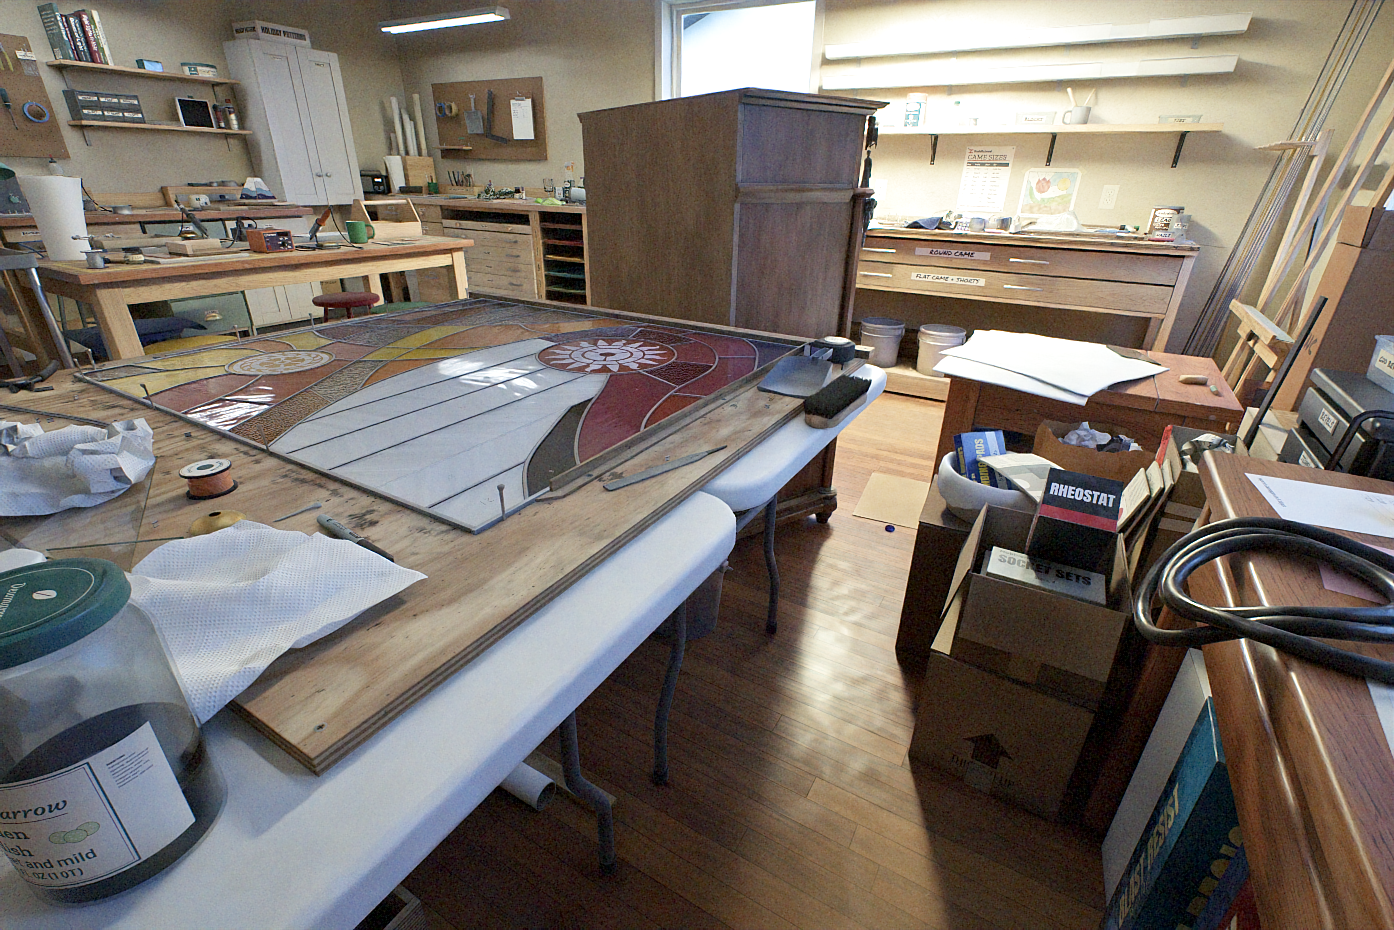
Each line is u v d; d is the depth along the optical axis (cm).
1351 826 38.5
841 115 166.6
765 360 131.1
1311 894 44.3
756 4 392.0
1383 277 129.7
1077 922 104.4
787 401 108.8
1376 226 139.9
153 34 398.4
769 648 163.4
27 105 354.4
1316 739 44.6
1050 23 315.3
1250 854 53.9
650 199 192.4
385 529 67.5
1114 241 280.1
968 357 190.5
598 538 66.8
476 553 63.7
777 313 179.3
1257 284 311.0
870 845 115.7
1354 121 276.0
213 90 430.5
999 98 336.5
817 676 154.6
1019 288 303.9
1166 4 292.4
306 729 43.4
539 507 72.7
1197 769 78.9
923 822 120.1
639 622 58.6
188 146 426.2
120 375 112.8
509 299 181.3
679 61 428.7
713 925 102.8
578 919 103.2
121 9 383.4
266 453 84.6
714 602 164.2
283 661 49.3
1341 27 268.4
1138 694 105.8
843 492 245.3
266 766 42.8
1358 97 273.0
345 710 44.9
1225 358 327.5
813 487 215.7
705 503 78.4
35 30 355.6
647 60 426.2
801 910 105.2
